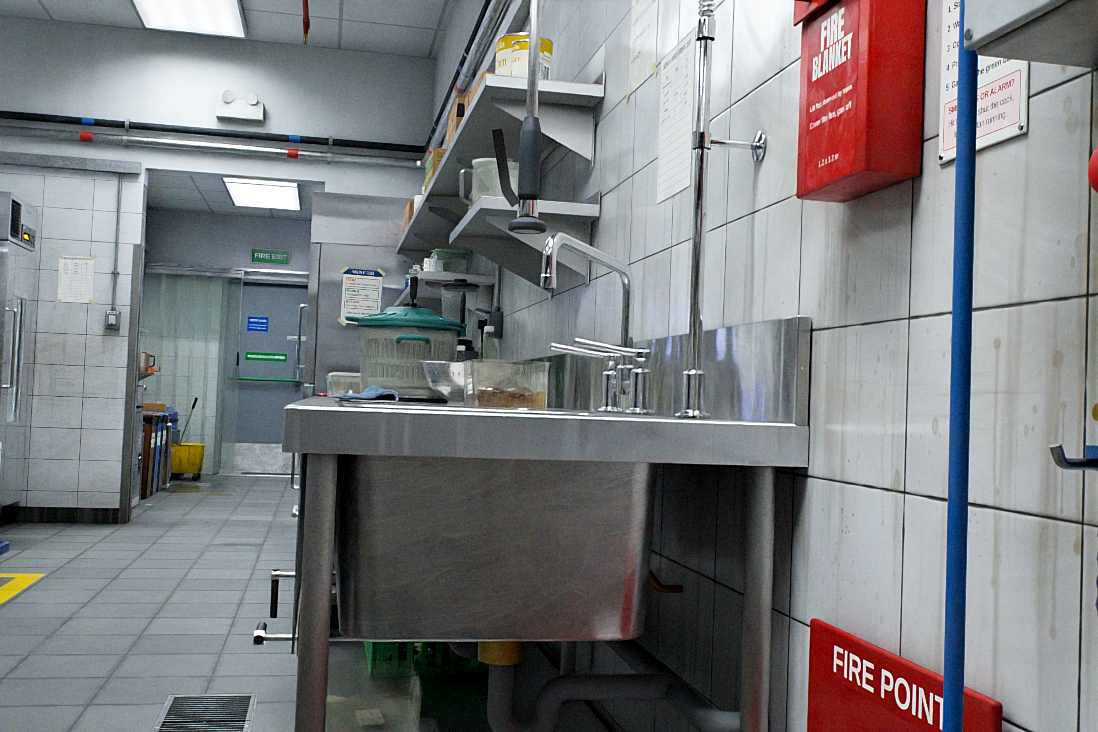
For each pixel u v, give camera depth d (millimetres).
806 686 1477
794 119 1600
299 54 7327
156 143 7064
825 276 1477
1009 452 1066
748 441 1482
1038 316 1032
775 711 1571
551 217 2912
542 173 3502
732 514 1768
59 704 3029
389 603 1440
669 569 2069
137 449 7586
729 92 1870
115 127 7047
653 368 2146
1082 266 975
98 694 3142
